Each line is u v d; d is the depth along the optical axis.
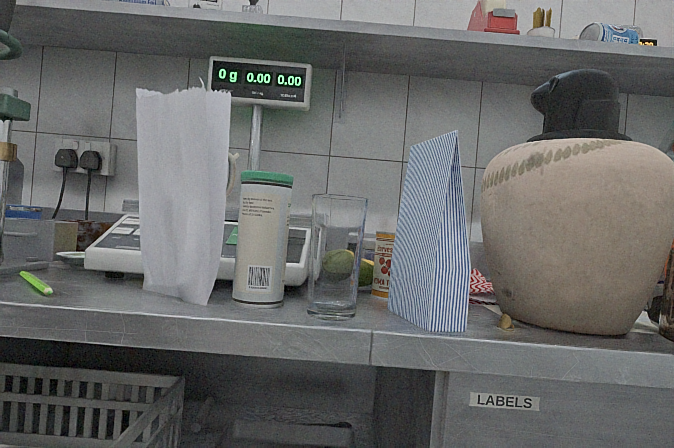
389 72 1.170
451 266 0.506
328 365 1.164
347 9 1.184
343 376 1.164
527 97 1.186
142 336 0.484
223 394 1.163
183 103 0.541
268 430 0.982
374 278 0.715
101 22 0.998
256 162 1.056
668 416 0.507
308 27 0.944
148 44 1.109
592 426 0.507
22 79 1.181
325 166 1.184
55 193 1.181
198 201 0.542
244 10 0.999
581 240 0.513
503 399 0.506
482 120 1.186
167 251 0.582
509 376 0.507
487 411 0.507
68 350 1.158
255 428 0.982
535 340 0.500
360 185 1.184
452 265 0.507
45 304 0.486
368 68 1.153
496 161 0.607
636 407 0.507
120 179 1.182
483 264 1.163
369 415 1.154
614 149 0.512
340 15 1.184
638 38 1.001
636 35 1.001
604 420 0.507
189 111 0.536
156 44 1.104
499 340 0.488
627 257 0.509
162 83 1.182
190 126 0.538
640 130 1.187
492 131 1.186
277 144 1.183
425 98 1.185
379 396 1.054
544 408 0.507
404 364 0.485
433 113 1.185
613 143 0.522
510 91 1.186
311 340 0.485
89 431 0.868
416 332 0.492
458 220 0.517
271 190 0.554
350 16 1.184
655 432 0.507
